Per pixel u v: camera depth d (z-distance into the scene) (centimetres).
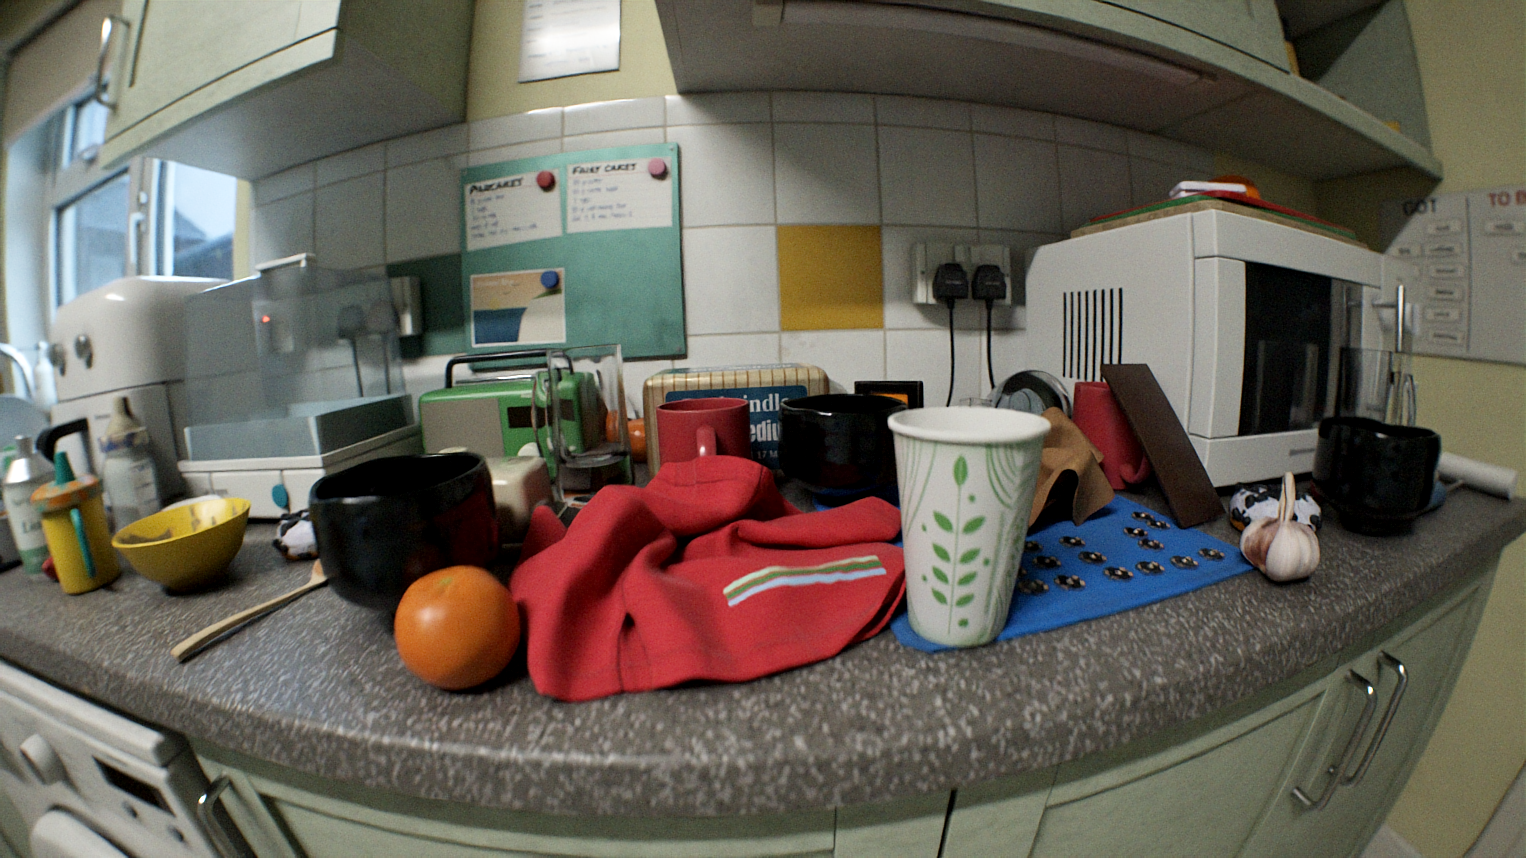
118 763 17.3
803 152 70.2
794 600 28.4
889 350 76.2
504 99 65.8
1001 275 69.6
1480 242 41.0
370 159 64.7
